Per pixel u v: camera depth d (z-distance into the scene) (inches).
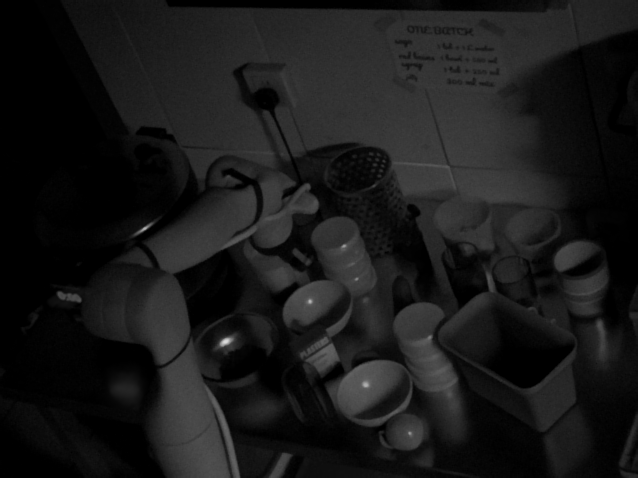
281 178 73.96
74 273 98.03
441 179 102.15
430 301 96.21
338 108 100.98
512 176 98.86
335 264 101.73
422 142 100.01
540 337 85.12
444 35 91.35
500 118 95.00
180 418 66.51
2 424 146.99
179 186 96.85
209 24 99.93
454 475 85.22
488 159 98.51
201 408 67.27
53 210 97.76
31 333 107.64
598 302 89.77
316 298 97.93
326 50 97.02
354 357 92.51
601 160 94.07
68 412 106.74
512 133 95.61
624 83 85.64
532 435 85.41
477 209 98.32
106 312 62.80
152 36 103.47
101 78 109.73
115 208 95.64
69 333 104.75
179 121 109.75
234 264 104.98
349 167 100.98
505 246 97.97
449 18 90.15
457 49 91.80
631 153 92.45
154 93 108.41
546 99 91.96
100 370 100.83
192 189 98.30
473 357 88.53
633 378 86.32
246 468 108.42
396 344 94.21
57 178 100.42
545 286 94.09
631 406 84.83
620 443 83.10
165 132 102.53
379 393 90.75
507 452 85.03
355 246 101.12
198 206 69.45
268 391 94.50
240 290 102.68
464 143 98.30
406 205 100.64
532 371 88.54
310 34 96.49
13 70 165.74
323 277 101.10
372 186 96.32
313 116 102.76
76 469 139.20
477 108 95.19
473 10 77.06
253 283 102.82
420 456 86.74
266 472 107.50
